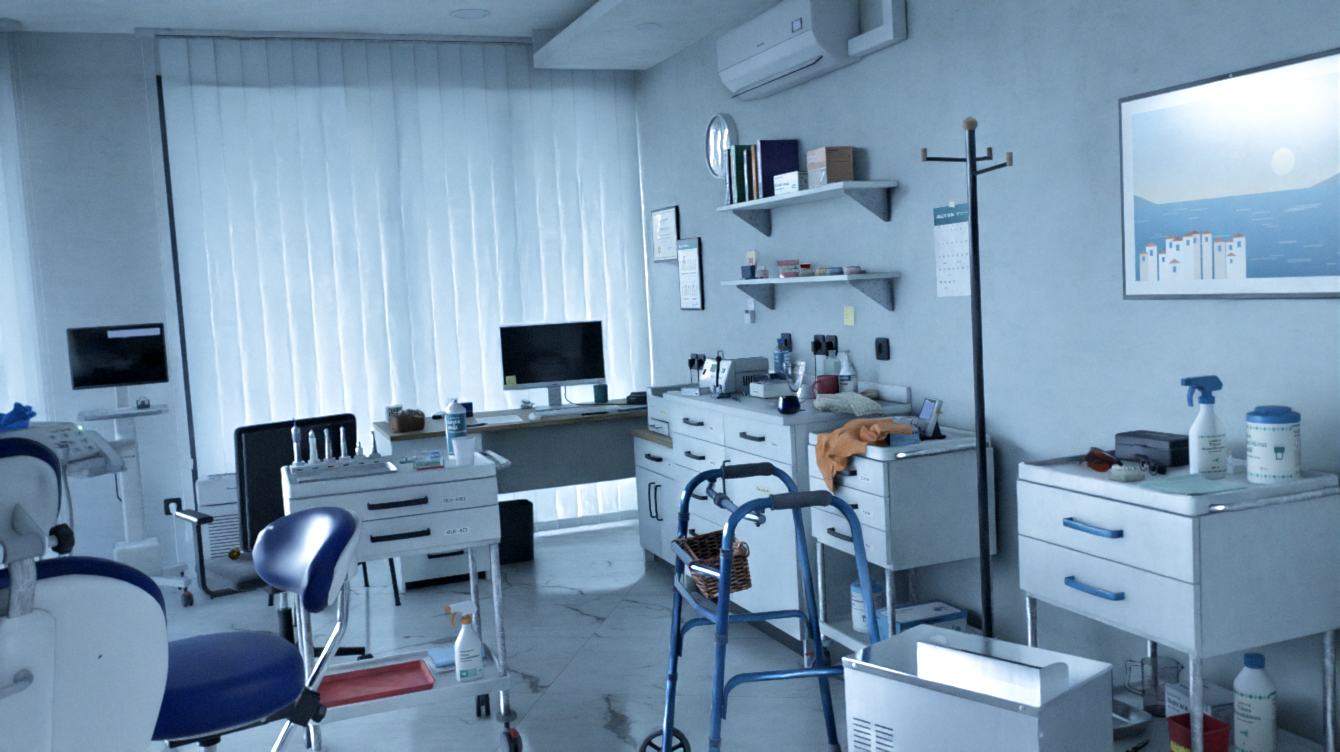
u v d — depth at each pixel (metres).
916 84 3.891
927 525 3.511
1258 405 2.698
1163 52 2.878
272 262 5.805
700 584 2.851
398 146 6.003
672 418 4.973
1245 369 2.724
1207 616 2.352
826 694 3.216
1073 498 2.652
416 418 5.363
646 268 6.524
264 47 5.729
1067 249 3.264
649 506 5.372
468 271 6.164
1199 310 2.839
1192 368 2.875
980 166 3.603
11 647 1.584
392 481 3.231
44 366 5.380
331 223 5.905
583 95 6.340
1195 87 2.768
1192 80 2.800
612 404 6.021
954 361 3.819
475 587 3.708
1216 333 2.796
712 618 2.672
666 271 6.233
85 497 5.656
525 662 4.236
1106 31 3.053
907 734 2.274
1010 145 3.459
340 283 5.935
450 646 3.712
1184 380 2.566
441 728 3.640
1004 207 3.510
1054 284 3.327
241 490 3.793
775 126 4.888
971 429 3.761
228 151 5.705
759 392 4.526
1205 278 2.788
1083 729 2.177
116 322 5.662
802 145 4.679
